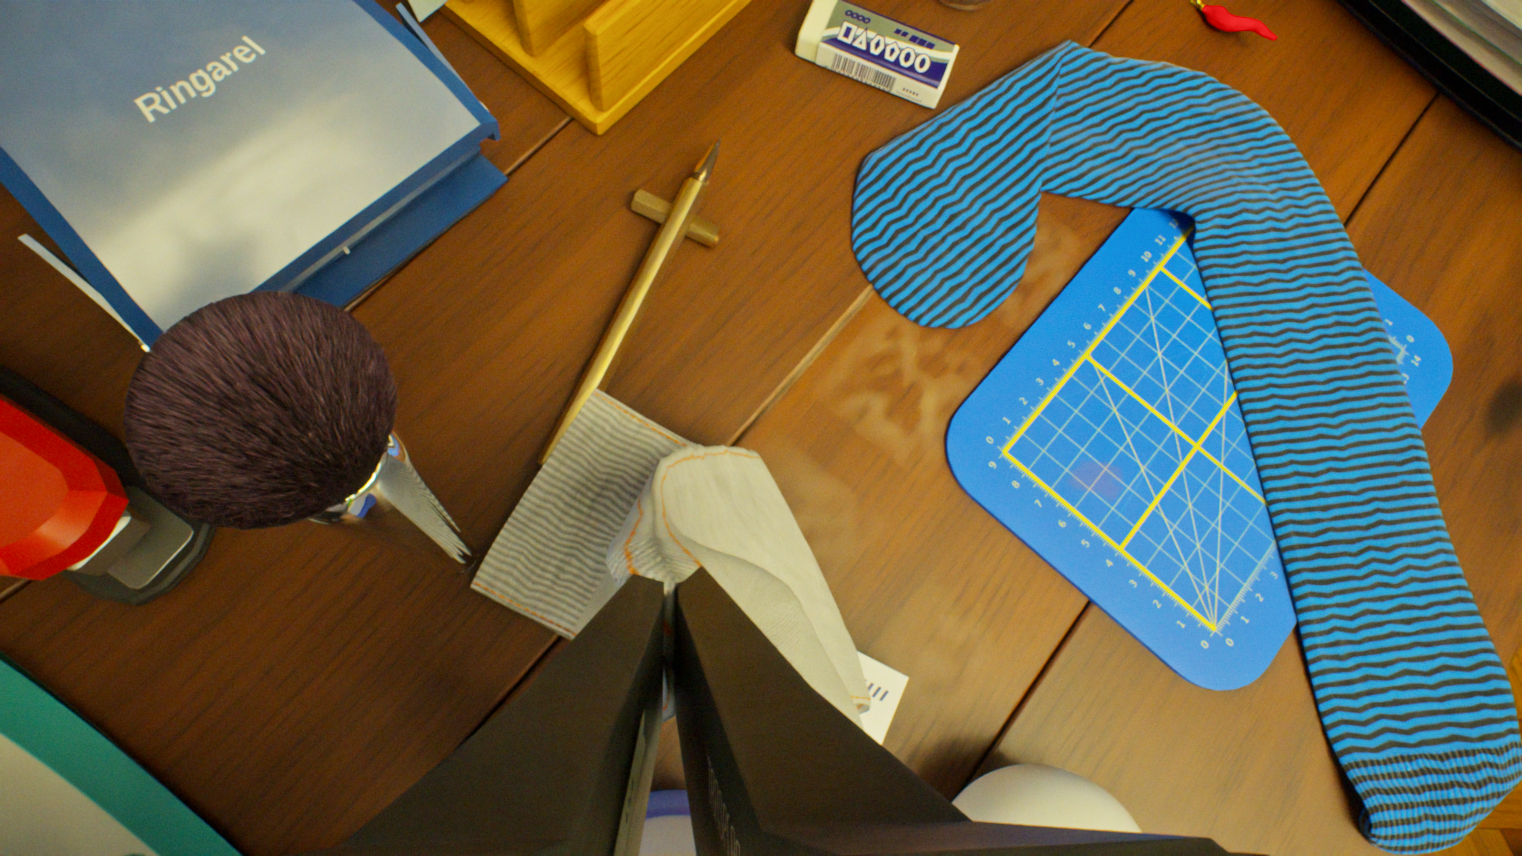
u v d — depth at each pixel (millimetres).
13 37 240
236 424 132
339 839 256
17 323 288
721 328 317
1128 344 332
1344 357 339
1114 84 368
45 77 241
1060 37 375
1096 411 322
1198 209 338
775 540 251
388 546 202
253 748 260
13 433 228
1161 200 347
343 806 258
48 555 221
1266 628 306
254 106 258
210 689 263
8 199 300
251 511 133
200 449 130
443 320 306
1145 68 373
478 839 67
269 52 259
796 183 339
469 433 295
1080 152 356
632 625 101
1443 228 370
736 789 78
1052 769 250
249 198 259
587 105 326
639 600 107
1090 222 350
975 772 284
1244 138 368
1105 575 304
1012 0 378
